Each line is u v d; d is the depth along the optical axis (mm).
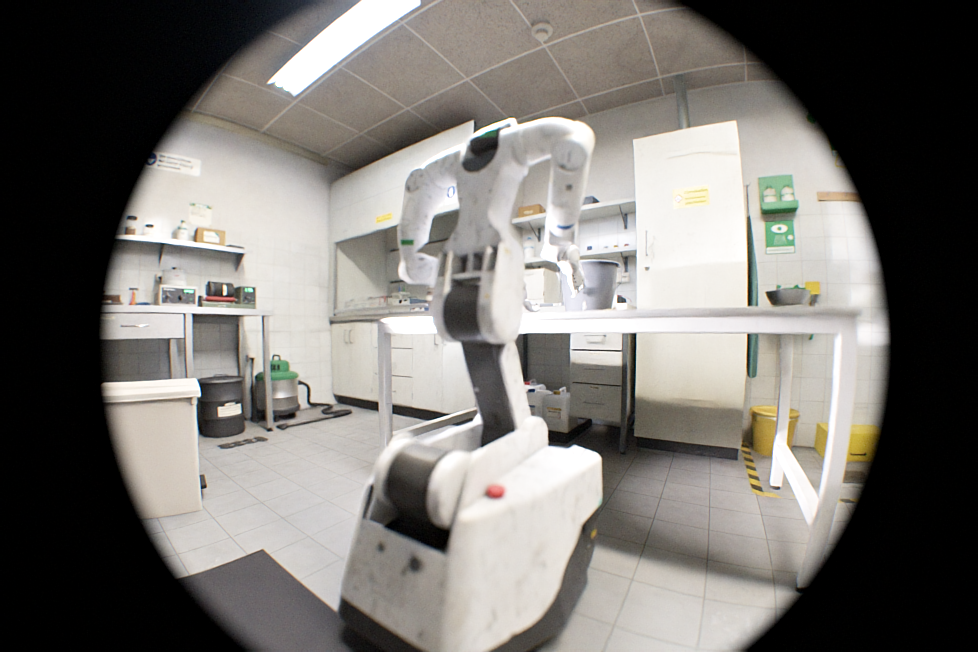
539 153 830
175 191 2191
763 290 2066
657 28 1660
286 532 1139
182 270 2298
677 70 2009
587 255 2521
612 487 1556
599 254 2485
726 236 1769
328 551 1050
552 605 695
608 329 1031
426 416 2803
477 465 686
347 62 1975
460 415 2094
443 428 2569
